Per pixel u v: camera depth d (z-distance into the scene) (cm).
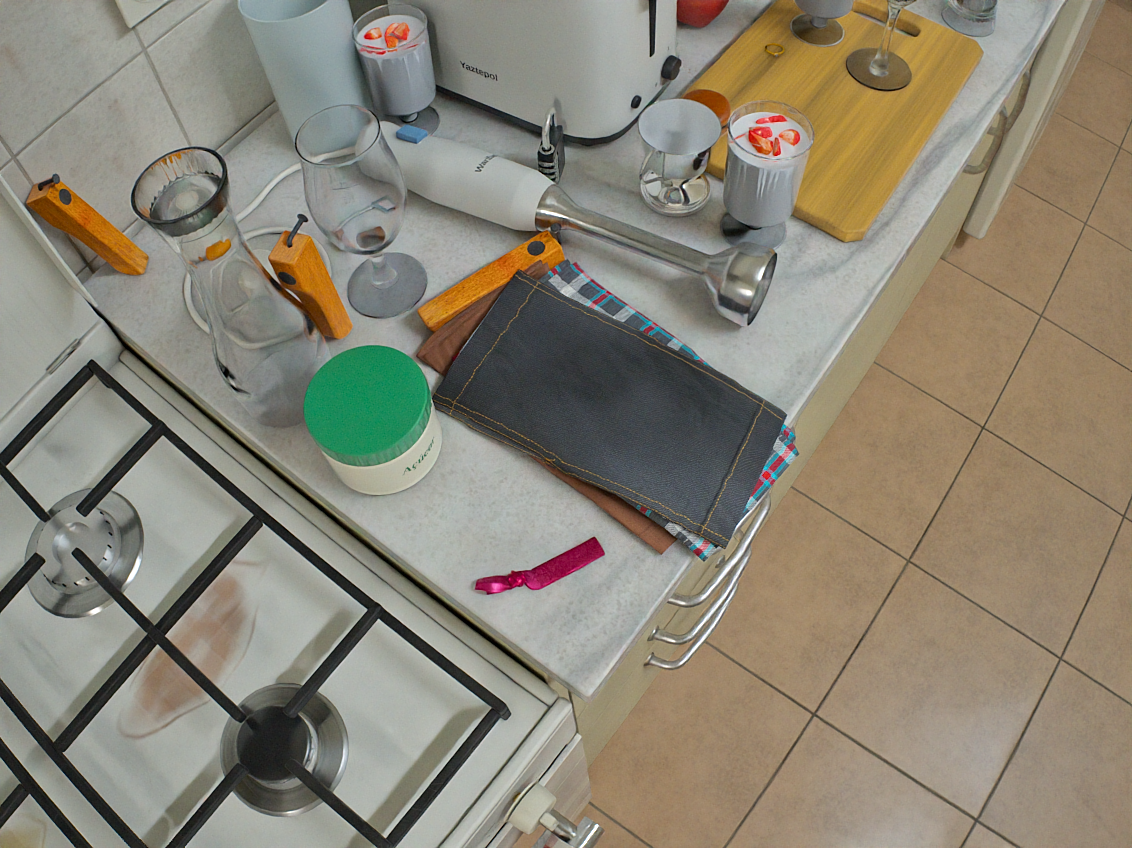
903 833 134.4
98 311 78.5
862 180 78.9
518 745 63.7
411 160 78.1
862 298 74.7
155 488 74.8
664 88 86.1
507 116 84.9
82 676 67.0
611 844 136.6
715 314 74.5
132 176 79.6
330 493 68.3
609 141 83.2
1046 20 92.7
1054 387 171.6
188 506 73.8
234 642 68.1
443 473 68.7
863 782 138.8
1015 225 191.6
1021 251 188.1
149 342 76.0
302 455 70.0
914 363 175.6
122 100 73.9
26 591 70.6
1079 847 130.3
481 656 67.2
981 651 147.7
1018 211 193.6
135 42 71.5
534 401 69.5
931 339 178.1
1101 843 130.2
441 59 83.4
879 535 159.0
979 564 155.2
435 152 77.3
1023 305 181.4
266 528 72.6
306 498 75.7
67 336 74.8
